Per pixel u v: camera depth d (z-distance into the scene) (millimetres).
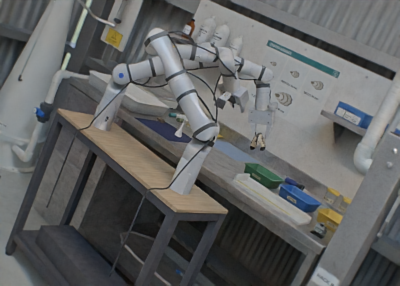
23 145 3866
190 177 2270
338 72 3068
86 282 2512
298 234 2287
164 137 2783
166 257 3225
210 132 2209
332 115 2860
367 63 3163
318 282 1607
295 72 3227
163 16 4089
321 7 3360
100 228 3213
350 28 3218
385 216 1571
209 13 3633
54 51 3803
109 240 3120
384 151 1520
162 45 2254
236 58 2680
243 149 3279
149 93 3444
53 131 2704
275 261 3400
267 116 2792
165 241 2156
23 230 2878
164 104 3223
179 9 4025
